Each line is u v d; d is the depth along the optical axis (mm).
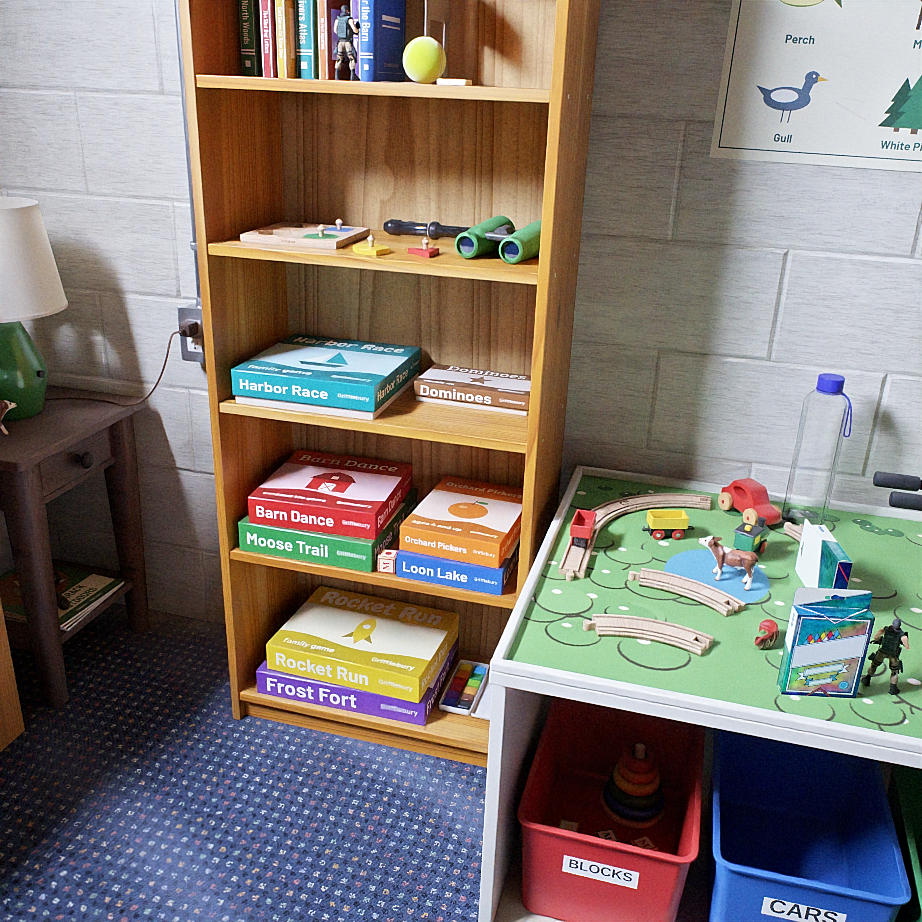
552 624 1298
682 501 1682
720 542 1554
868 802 1476
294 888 1514
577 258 1648
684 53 1511
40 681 1897
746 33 1475
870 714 1135
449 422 1587
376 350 1757
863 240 1542
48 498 1804
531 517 1550
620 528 1589
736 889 1299
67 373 2086
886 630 1152
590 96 1537
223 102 1517
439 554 1653
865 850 1447
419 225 1650
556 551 1502
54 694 1901
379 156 1690
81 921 1440
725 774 1644
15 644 1887
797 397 1665
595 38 1505
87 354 2048
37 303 1746
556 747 1653
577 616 1320
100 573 2148
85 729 1859
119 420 1966
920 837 1566
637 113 1564
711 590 1380
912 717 1133
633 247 1646
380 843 1610
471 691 1892
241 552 1750
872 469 1677
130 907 1468
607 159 1603
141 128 1816
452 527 1659
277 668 1861
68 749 1802
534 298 1710
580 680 1158
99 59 1787
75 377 2081
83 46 1786
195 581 2206
